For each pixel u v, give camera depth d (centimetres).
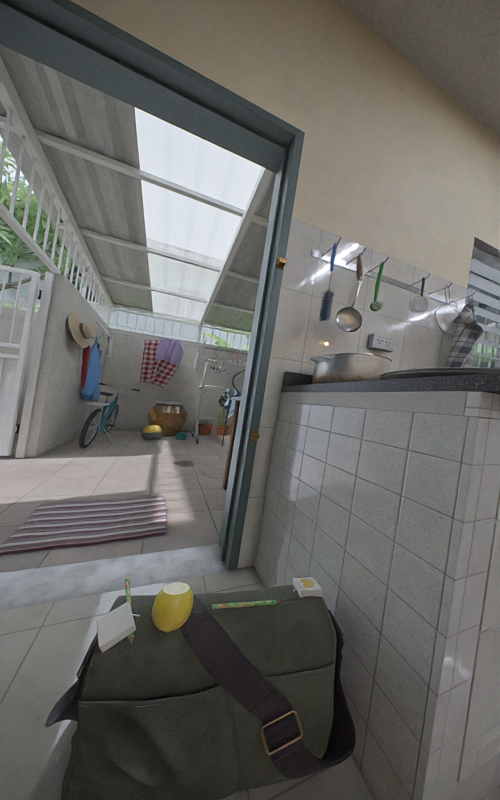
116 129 135.0
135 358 350.6
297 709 37.4
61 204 173.5
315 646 38.7
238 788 35.6
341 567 48.9
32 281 176.1
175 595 37.2
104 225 204.9
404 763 33.5
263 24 78.1
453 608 31.4
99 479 153.8
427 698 32.3
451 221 114.4
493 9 86.1
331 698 38.7
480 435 31.7
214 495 144.7
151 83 72.3
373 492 44.5
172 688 34.2
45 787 35.0
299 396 74.1
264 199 171.7
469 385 32.9
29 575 72.4
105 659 33.5
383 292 101.5
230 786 34.7
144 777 31.7
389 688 36.8
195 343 379.7
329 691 38.5
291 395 78.8
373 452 45.8
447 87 107.5
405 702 34.5
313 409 66.2
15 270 173.0
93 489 138.0
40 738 39.7
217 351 392.6
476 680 34.1
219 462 219.9
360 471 48.0
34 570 74.5
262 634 38.8
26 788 34.7
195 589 73.2
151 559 84.0
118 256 247.4
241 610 41.9
